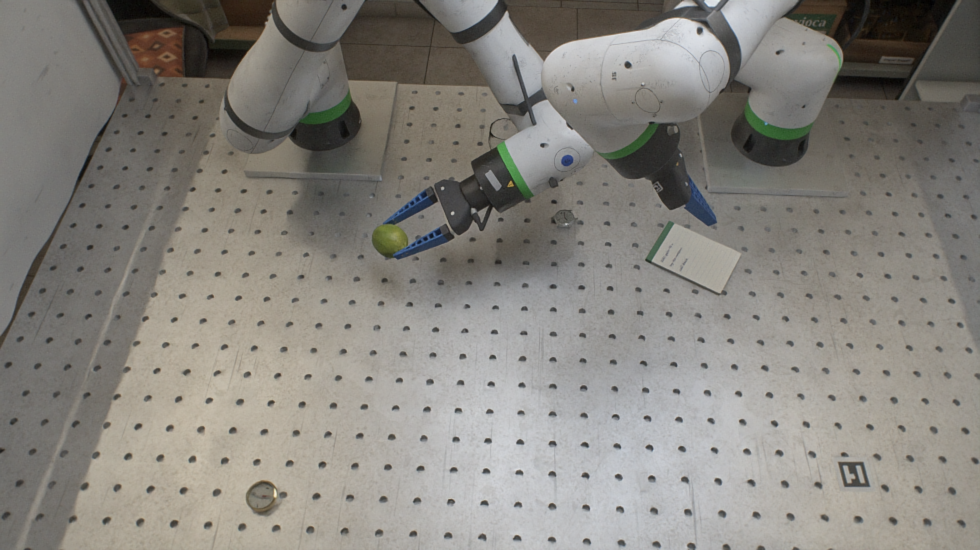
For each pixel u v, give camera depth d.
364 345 1.265
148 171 1.486
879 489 1.128
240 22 2.760
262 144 1.258
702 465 1.149
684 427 1.184
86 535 1.084
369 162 1.477
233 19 2.750
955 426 1.186
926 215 1.431
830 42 1.303
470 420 1.189
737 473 1.142
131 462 1.147
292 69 1.092
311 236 1.396
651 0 3.176
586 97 0.851
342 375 1.233
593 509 1.110
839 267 1.361
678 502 1.116
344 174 1.461
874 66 2.734
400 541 1.082
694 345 1.268
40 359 1.247
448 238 1.225
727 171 1.468
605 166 1.508
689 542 1.083
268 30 1.062
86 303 1.310
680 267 1.349
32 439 1.167
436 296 1.321
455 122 1.567
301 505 1.111
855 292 1.330
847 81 2.893
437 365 1.244
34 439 1.167
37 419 1.186
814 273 1.353
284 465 1.146
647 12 3.129
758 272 1.354
